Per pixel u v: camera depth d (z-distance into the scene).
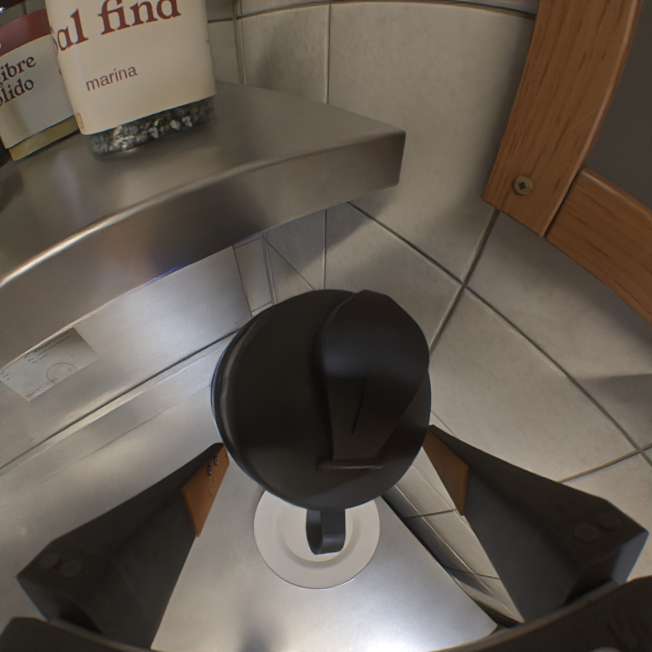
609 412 0.123
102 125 0.079
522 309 0.150
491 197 0.116
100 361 0.385
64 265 0.064
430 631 0.314
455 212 0.158
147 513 0.053
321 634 0.317
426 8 0.097
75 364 0.354
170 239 0.082
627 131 0.062
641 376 0.101
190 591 0.342
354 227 0.247
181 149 0.094
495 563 0.051
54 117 0.118
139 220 0.072
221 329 0.521
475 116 0.117
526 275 0.139
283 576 0.359
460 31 0.094
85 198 0.074
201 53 0.083
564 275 0.120
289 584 0.365
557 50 0.060
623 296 0.084
